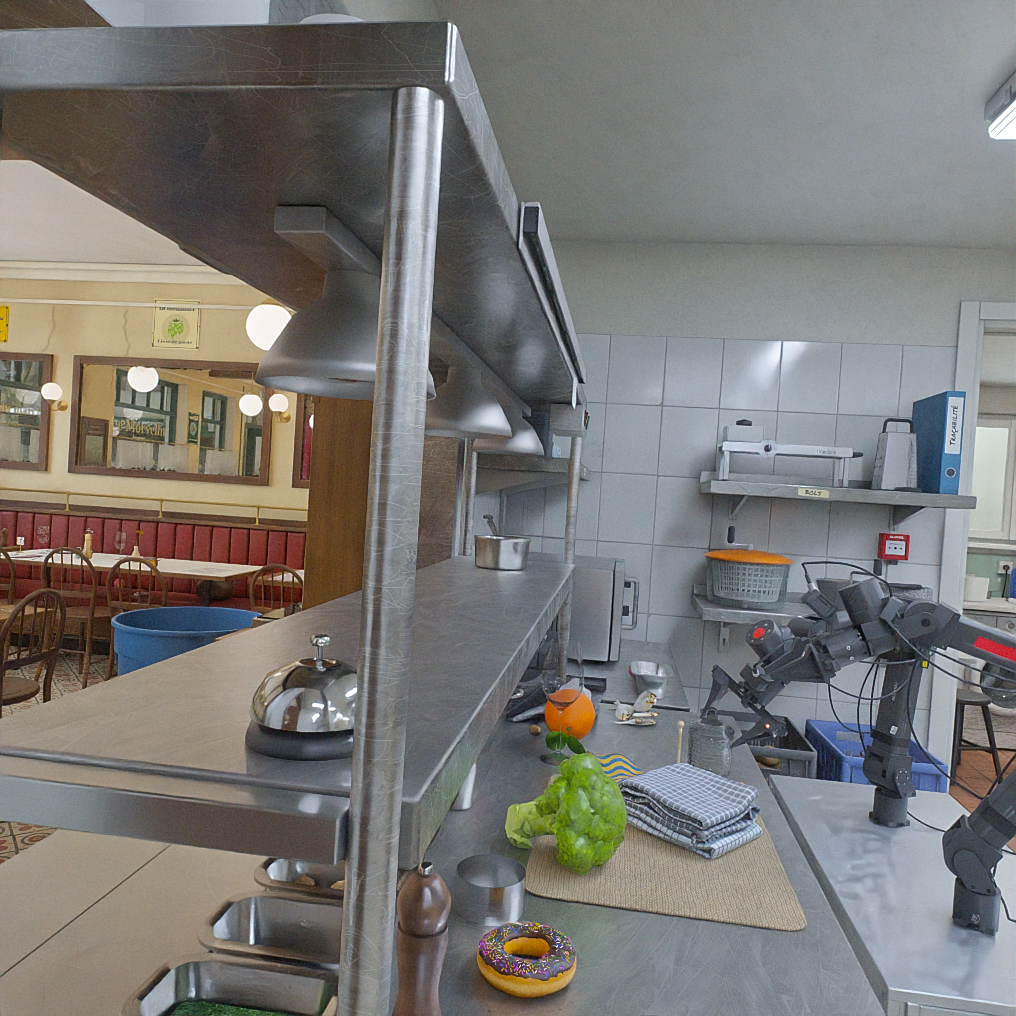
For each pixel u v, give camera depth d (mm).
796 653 1323
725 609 2483
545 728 1718
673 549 2856
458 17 1565
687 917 975
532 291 784
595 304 2886
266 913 834
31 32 424
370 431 2133
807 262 2780
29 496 6493
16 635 5974
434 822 469
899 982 1043
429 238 401
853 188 2269
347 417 2141
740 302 2814
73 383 6383
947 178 2162
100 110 443
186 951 836
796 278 2786
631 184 2343
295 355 629
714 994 825
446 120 428
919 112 1818
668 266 2848
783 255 2791
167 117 447
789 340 2791
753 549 2816
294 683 486
